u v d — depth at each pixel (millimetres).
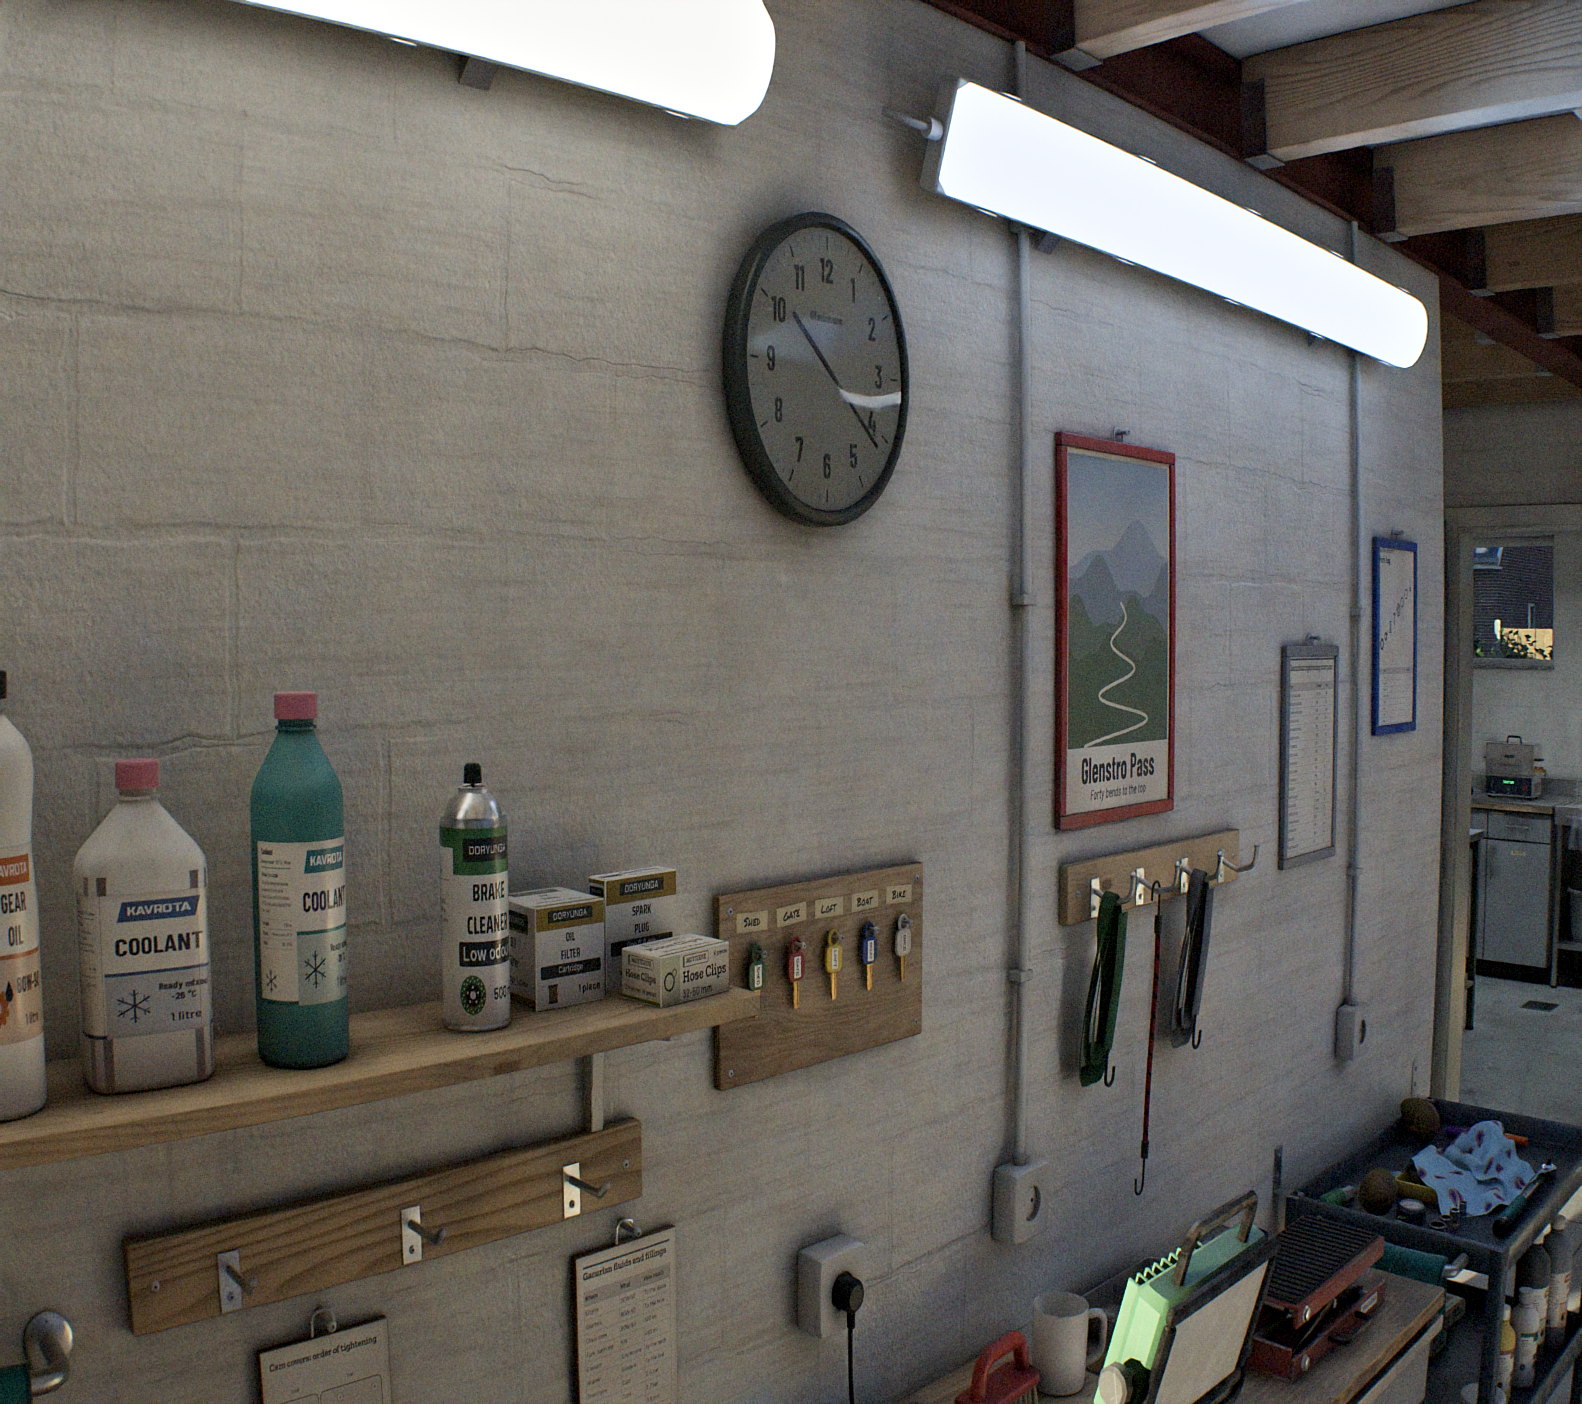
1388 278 2962
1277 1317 2041
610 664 1551
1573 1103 6091
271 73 1256
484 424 1434
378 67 1334
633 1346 1573
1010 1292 2074
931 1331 1950
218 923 1247
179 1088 1093
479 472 1431
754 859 1701
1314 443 2697
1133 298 2239
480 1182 1425
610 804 1555
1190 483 2366
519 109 1449
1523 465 4892
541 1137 1498
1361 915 2901
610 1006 1400
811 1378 1788
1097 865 2163
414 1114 1392
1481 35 2104
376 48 1331
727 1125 1680
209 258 1224
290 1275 1278
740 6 1480
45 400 1123
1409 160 2805
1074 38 2014
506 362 1450
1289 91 2386
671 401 1600
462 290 1411
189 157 1205
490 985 1302
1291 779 2629
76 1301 1147
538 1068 1495
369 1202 1337
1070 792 2124
